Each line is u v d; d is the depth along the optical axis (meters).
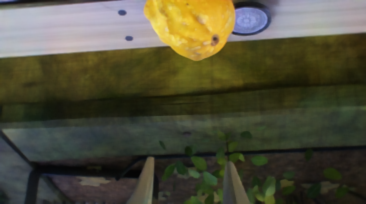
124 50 0.976
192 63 0.940
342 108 0.836
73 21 0.496
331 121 0.869
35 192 1.036
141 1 0.470
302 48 0.927
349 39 0.923
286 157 1.029
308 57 0.916
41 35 0.515
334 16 0.486
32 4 0.478
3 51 0.539
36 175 1.054
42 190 1.158
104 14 0.486
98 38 0.518
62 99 0.939
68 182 1.146
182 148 0.965
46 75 0.969
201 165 0.861
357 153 1.004
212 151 0.977
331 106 0.838
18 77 0.976
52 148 0.967
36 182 1.046
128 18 0.491
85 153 0.985
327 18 0.489
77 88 0.946
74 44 0.528
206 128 0.893
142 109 0.880
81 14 0.486
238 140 0.933
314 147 0.980
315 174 1.101
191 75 0.928
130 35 0.514
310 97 0.850
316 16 0.486
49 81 0.962
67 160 1.044
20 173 1.076
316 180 1.131
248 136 0.850
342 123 0.874
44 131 0.908
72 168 1.071
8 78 0.978
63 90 0.948
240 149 0.967
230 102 0.866
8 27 0.504
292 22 0.494
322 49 0.920
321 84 0.887
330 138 0.924
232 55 0.938
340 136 0.917
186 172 0.957
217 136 0.920
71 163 1.056
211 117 0.861
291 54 0.923
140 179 0.220
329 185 1.144
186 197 1.229
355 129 0.893
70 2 0.474
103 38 0.518
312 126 0.884
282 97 0.857
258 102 0.859
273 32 0.508
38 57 0.992
